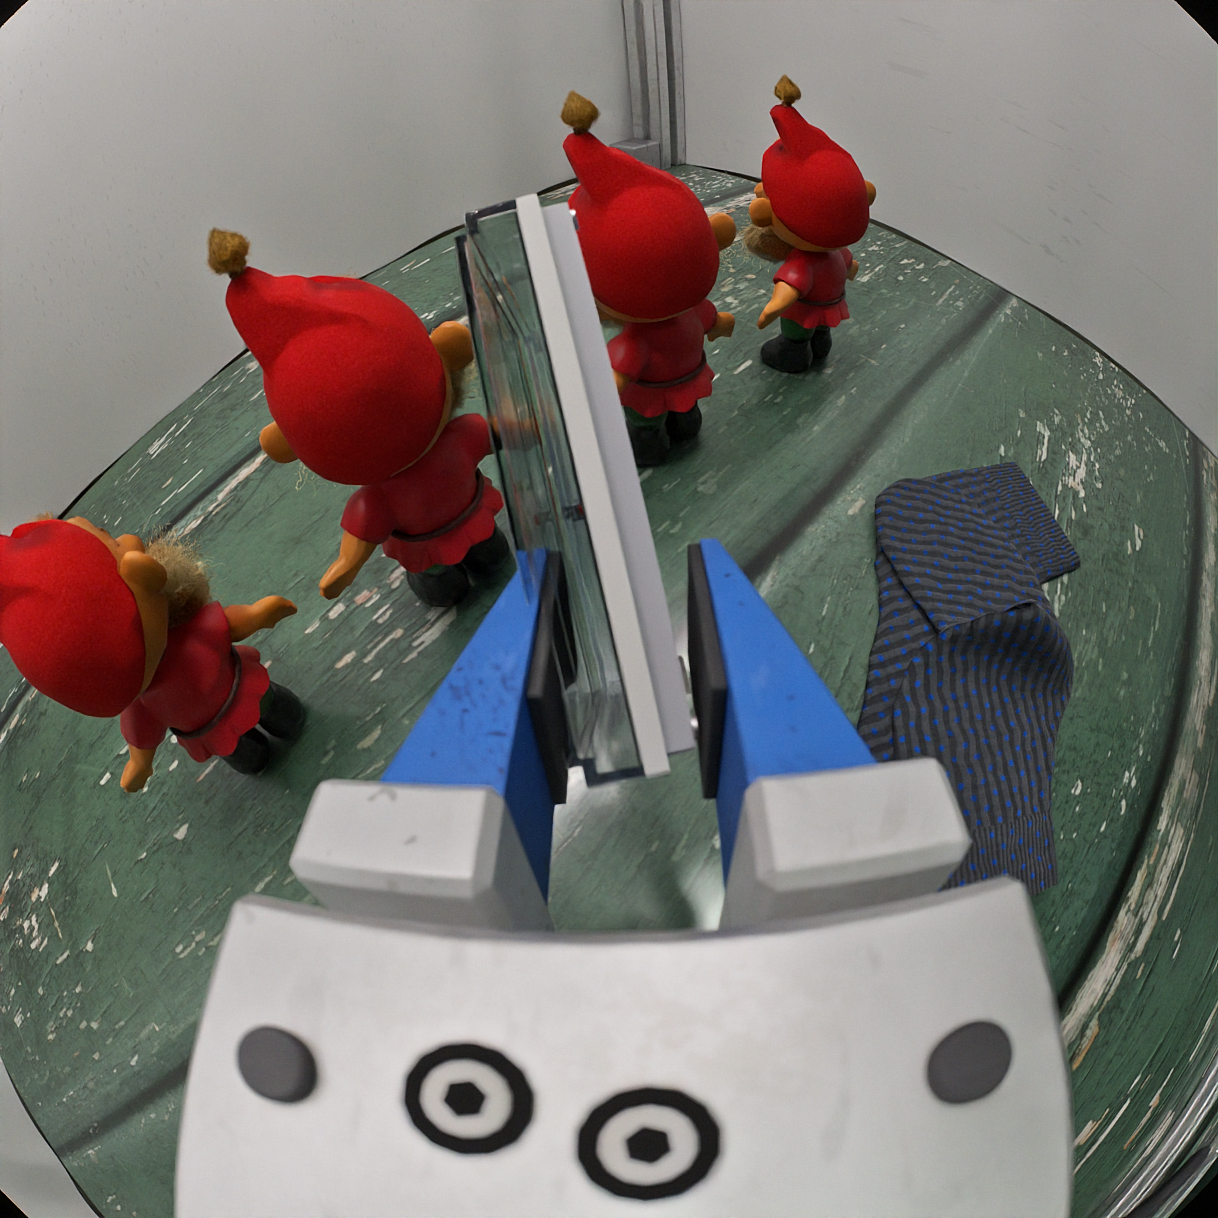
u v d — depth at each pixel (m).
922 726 0.185
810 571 0.232
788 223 0.212
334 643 0.232
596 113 0.132
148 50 0.126
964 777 0.174
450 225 0.440
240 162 0.266
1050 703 0.185
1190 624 0.197
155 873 0.181
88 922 0.164
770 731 0.060
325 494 0.277
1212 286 0.177
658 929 0.170
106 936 0.162
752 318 0.327
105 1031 0.135
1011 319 0.335
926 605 0.210
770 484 0.257
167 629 0.141
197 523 0.280
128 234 0.231
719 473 0.262
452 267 0.395
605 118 0.449
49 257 0.185
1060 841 0.163
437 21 0.264
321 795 0.051
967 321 0.329
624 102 0.443
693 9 0.326
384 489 0.177
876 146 0.356
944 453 0.262
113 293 0.250
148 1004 0.148
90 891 0.173
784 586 0.230
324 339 0.122
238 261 0.103
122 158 0.184
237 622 0.167
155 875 0.180
